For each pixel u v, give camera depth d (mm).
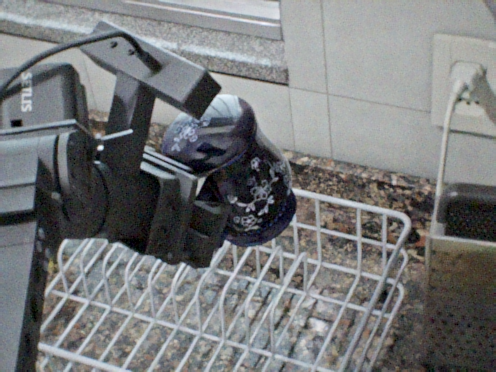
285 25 1189
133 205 759
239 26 1281
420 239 1272
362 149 1267
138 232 779
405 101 1188
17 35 1402
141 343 1168
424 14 1100
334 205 1321
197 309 1139
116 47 759
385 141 1242
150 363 1173
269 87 1264
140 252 770
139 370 1167
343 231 1296
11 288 558
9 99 708
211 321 1209
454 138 1194
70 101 708
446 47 1103
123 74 748
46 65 710
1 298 553
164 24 1326
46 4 1394
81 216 653
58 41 1362
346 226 1302
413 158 1241
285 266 1262
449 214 1019
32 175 613
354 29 1151
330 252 1272
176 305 1154
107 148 764
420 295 1205
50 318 1210
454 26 1094
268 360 1128
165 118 1382
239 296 1234
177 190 767
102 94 1403
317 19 1164
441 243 1012
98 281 1278
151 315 1227
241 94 1292
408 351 1146
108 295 1198
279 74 1235
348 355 988
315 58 1203
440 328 1090
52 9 1383
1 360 518
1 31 1414
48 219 630
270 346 1172
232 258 1282
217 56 1261
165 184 756
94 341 1207
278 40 1271
